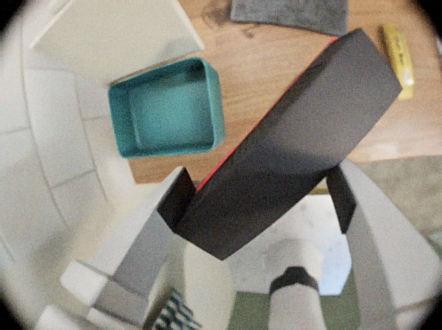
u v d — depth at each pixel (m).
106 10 0.118
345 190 0.052
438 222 0.893
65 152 0.235
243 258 0.488
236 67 0.260
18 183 0.156
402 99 0.195
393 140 0.219
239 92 0.272
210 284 0.733
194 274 0.613
